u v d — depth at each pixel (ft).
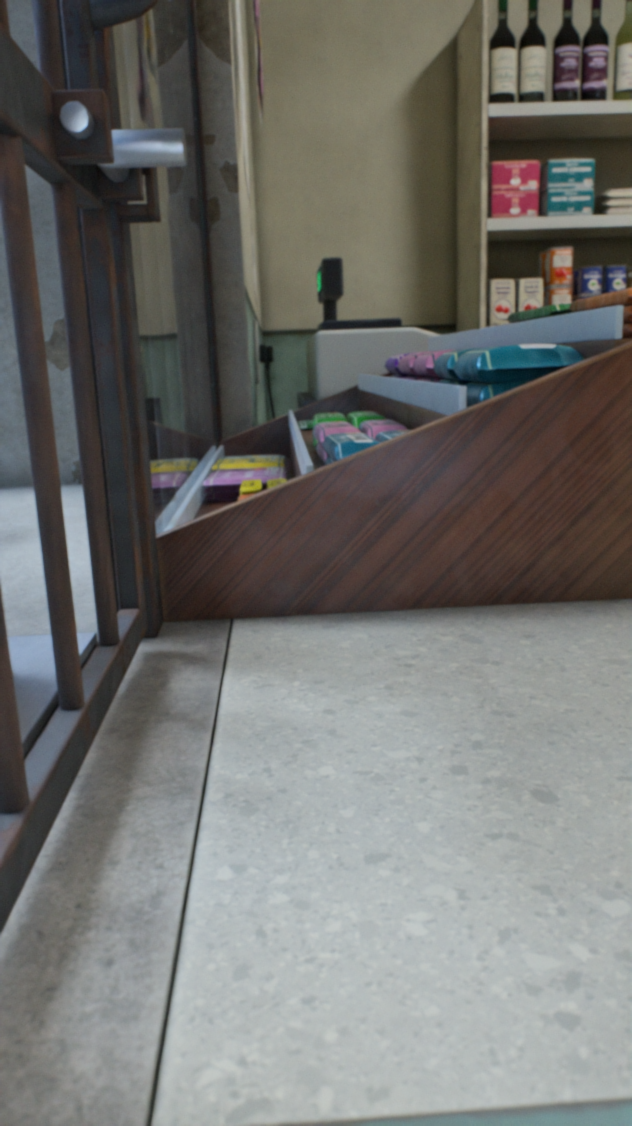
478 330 2.854
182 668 1.499
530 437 1.719
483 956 0.752
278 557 1.752
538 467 1.735
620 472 1.746
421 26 8.581
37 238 3.714
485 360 1.788
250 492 2.378
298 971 0.742
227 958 0.762
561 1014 0.683
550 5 8.596
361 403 3.712
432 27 8.588
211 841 0.950
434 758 1.127
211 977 0.739
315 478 1.717
